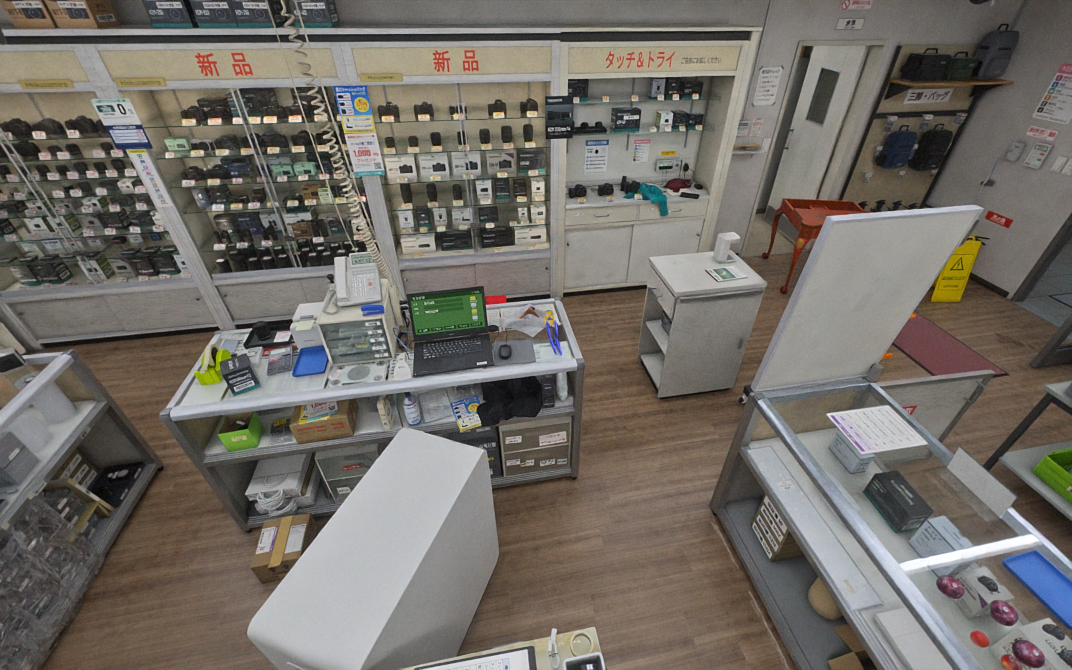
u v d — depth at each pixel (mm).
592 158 4050
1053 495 2441
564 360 2192
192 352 3645
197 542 2392
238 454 2126
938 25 3987
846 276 1663
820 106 4982
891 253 1631
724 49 3344
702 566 2311
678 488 2675
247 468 2496
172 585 2219
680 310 2789
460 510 1698
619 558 2341
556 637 1249
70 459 2470
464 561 1847
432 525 1554
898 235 1581
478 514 1900
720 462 2826
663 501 2606
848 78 4340
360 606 1348
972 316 4137
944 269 4203
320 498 2511
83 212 3210
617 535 2440
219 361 2080
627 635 2060
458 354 2199
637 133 4000
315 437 2166
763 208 6019
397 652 1422
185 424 2029
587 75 3262
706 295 2738
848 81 4342
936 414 2476
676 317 2816
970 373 2317
